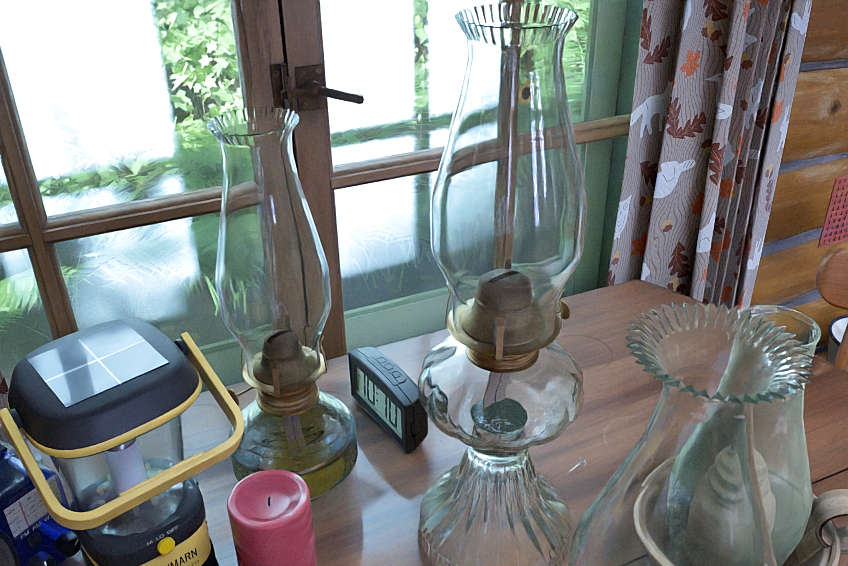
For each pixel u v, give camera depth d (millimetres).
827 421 830
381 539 706
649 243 1071
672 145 1003
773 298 1382
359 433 829
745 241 1170
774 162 1102
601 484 759
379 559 687
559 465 782
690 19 920
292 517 582
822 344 1514
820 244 1243
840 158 1298
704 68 970
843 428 820
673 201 1048
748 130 1027
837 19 1143
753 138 1047
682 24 924
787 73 1022
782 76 1018
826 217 1218
